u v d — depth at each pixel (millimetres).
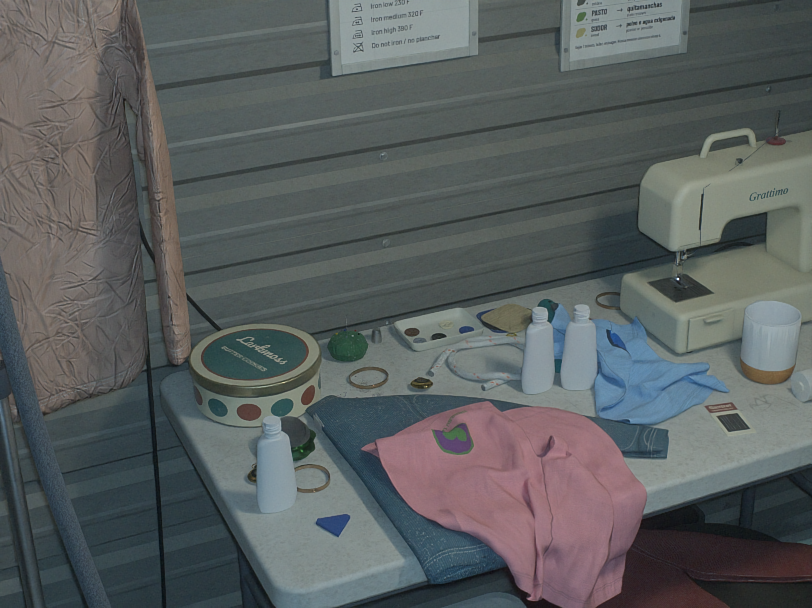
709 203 2102
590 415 2012
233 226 2118
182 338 1745
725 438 1949
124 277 1762
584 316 2023
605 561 1801
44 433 1637
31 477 2148
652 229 2151
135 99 1702
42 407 1767
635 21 2265
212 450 1945
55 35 1585
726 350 2181
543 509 1779
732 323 2163
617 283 2406
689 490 1873
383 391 2085
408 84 2145
